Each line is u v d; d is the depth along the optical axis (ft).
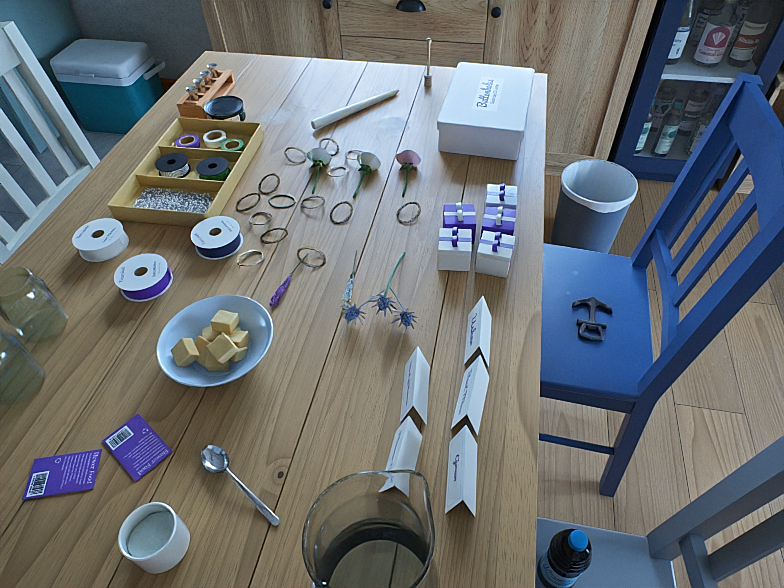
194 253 3.047
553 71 6.375
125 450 2.249
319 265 2.947
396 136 3.791
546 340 3.780
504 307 2.727
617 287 4.094
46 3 7.940
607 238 6.090
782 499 4.483
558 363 3.651
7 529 2.056
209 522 2.055
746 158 2.987
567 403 5.129
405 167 3.456
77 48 8.012
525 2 5.887
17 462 2.236
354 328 2.661
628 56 6.066
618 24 5.869
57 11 8.149
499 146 3.516
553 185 7.354
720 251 3.056
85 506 2.107
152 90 8.308
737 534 4.310
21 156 4.099
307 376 2.482
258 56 4.677
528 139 3.725
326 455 2.223
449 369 2.488
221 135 3.740
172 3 8.092
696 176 3.562
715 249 3.087
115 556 1.982
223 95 4.189
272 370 2.508
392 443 2.252
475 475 2.138
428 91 4.201
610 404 3.626
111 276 2.942
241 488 2.106
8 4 7.345
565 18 5.927
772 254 2.447
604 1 5.732
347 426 2.309
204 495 2.125
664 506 4.469
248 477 2.169
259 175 3.524
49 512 2.095
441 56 6.474
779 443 2.030
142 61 7.982
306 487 2.136
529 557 1.945
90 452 2.250
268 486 2.143
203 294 2.837
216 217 3.114
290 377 2.480
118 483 2.166
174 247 3.084
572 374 3.590
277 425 2.320
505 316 2.689
